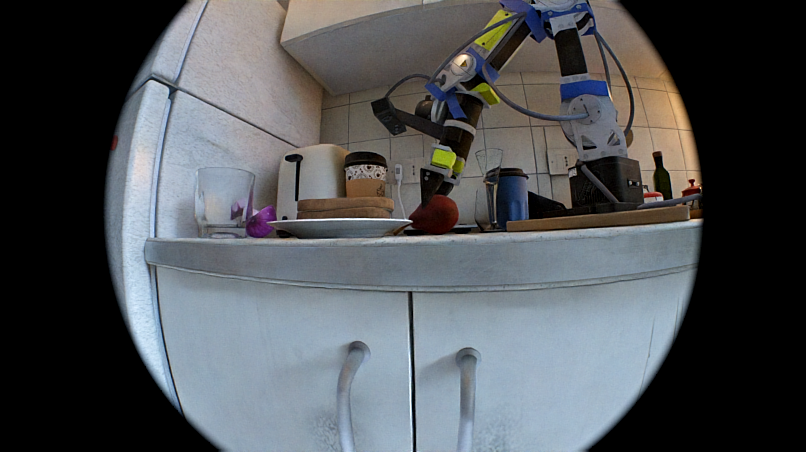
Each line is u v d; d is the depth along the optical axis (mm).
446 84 409
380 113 401
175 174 353
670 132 607
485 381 180
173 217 349
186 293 266
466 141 411
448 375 187
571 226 234
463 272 174
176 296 273
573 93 276
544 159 719
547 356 171
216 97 434
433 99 432
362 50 659
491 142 761
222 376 244
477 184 761
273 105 619
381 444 193
